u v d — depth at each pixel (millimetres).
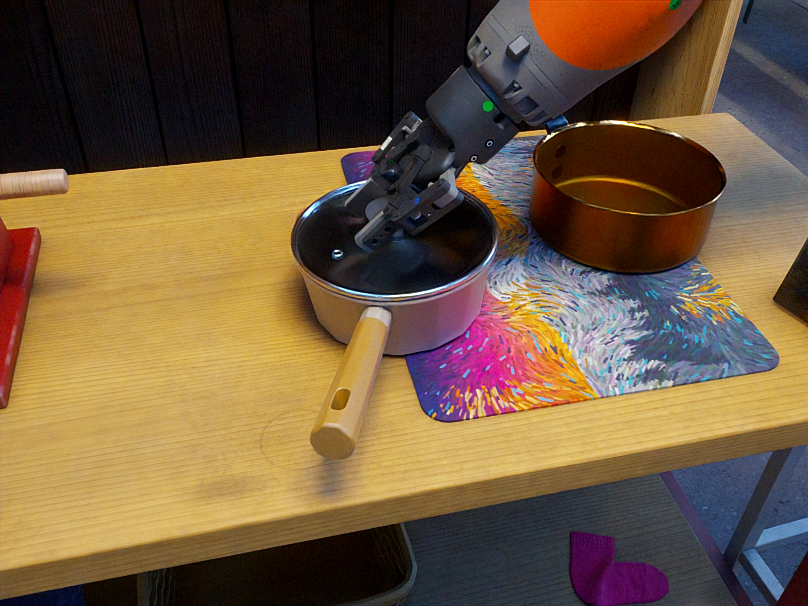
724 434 670
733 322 778
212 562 1203
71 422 662
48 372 707
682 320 779
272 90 1217
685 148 911
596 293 809
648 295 808
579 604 1171
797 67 3281
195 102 1199
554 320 774
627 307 793
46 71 1121
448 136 654
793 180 1003
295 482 619
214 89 1194
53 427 657
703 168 893
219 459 635
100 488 610
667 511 1303
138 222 895
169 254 849
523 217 917
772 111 2950
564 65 610
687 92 1215
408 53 1232
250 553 1217
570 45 600
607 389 702
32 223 889
